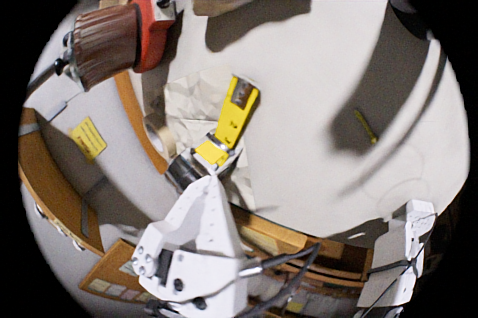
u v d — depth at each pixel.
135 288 0.262
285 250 0.264
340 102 0.074
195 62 0.118
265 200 0.202
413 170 0.050
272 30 0.067
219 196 0.084
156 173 0.410
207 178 0.101
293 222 0.199
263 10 0.058
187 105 0.168
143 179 0.368
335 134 0.089
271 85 0.096
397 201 0.071
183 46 0.111
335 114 0.081
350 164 0.093
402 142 0.053
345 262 0.739
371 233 0.112
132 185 0.333
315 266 0.597
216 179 0.098
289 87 0.089
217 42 0.092
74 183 0.154
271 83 0.095
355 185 0.099
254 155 0.155
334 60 0.059
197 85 0.136
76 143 0.156
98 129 0.214
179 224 0.072
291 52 0.072
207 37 0.092
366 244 0.127
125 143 0.297
